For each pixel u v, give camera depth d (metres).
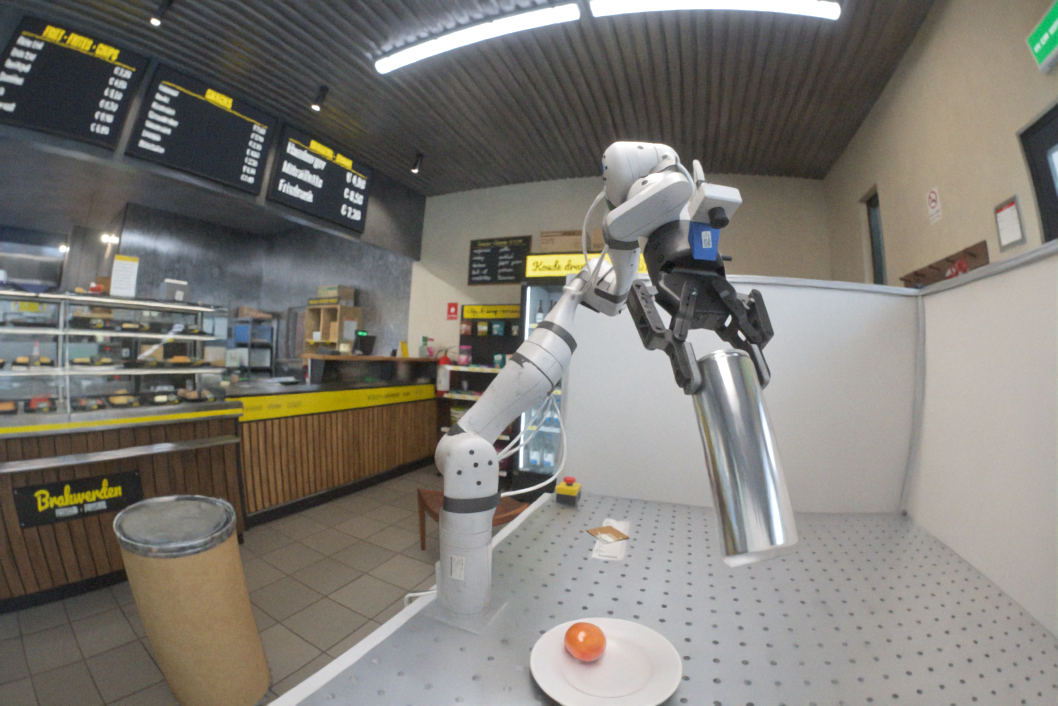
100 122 1.009
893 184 1.666
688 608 0.673
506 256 3.891
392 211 3.724
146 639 0.848
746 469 0.246
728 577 0.775
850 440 1.075
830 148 2.346
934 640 0.381
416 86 2.197
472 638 0.578
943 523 0.731
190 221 3.990
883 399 1.031
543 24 1.583
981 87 0.665
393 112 2.490
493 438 0.710
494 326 3.763
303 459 2.500
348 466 2.952
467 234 4.056
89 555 0.910
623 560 0.887
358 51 1.767
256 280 5.243
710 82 1.981
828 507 1.096
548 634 0.564
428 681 0.461
